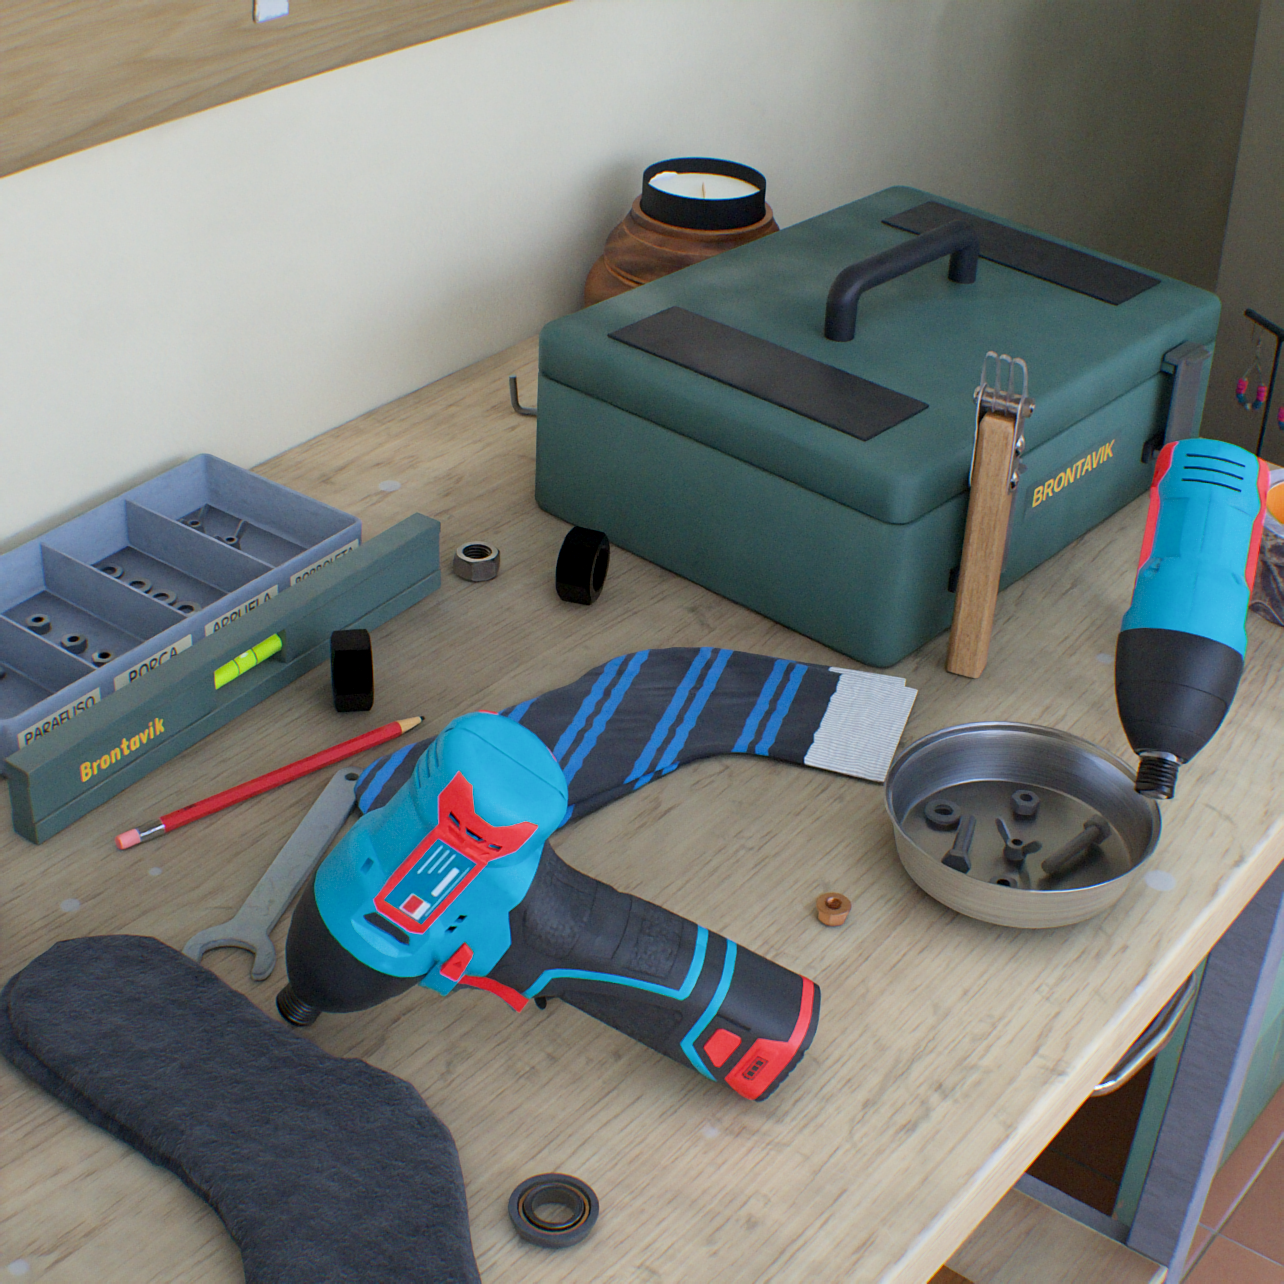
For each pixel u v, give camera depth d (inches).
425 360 54.04
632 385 45.04
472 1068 33.15
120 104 41.69
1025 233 52.95
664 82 57.92
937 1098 33.05
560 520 48.42
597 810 39.14
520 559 46.82
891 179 70.48
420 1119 31.15
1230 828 39.55
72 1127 31.38
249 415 49.41
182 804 38.58
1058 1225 63.34
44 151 40.53
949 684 43.38
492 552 45.99
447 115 51.11
